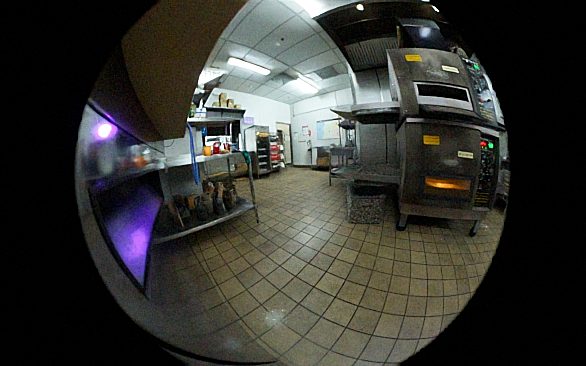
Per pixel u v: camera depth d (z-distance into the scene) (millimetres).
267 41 1608
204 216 1011
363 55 1429
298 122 5550
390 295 380
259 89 3798
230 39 1326
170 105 136
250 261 847
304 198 2186
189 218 1027
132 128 67
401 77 629
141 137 103
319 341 231
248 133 3884
